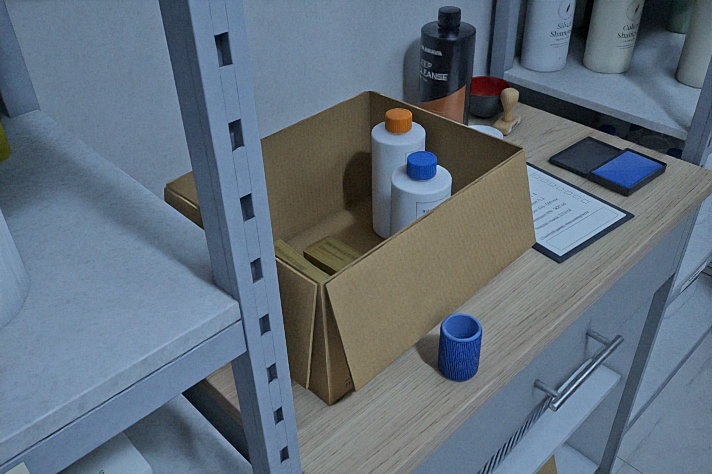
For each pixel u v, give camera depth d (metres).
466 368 0.704
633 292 1.016
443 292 0.717
